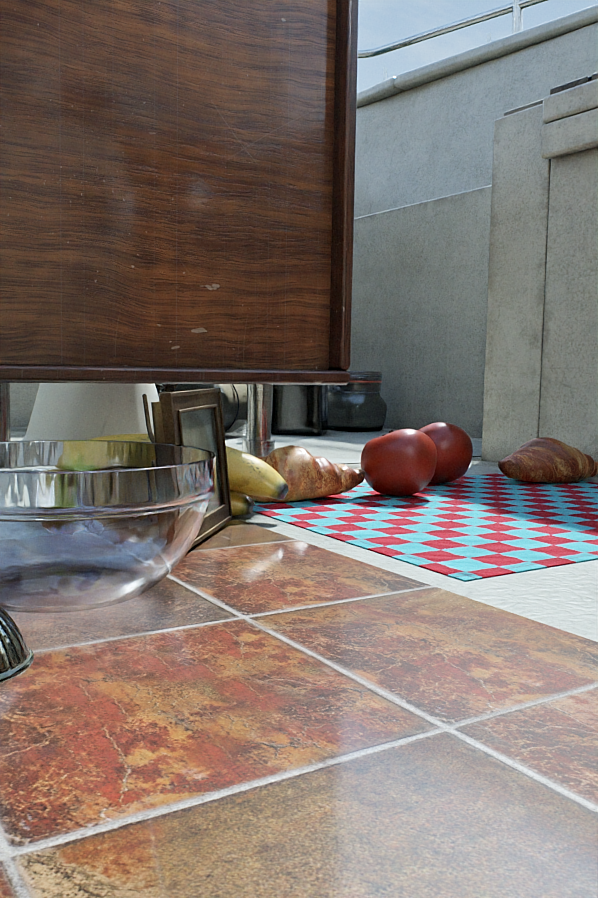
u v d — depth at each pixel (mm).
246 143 736
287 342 777
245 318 751
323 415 1359
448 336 1436
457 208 1406
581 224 892
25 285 645
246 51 728
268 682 276
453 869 174
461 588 411
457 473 763
